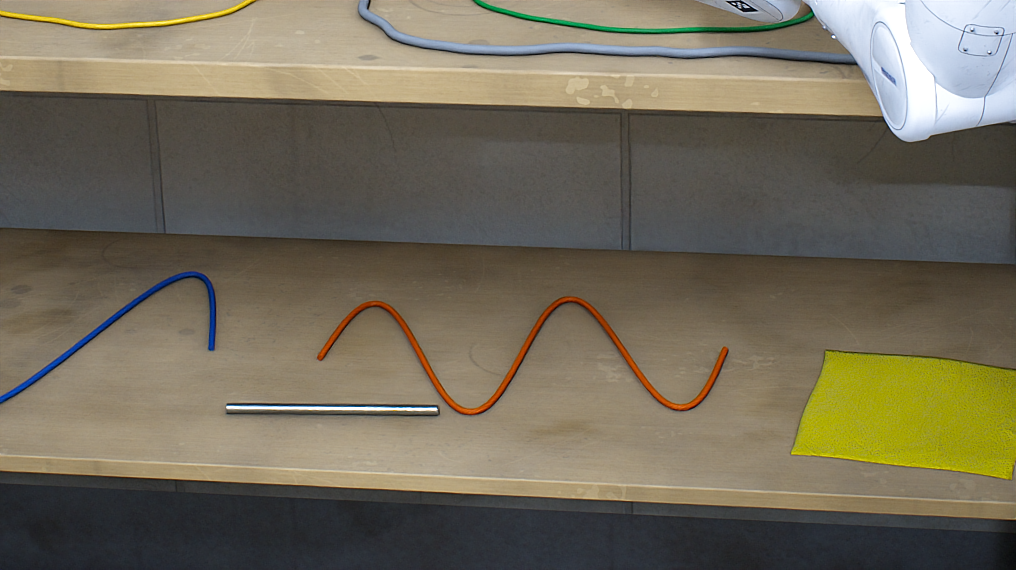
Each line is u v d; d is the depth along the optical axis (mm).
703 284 2921
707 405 2696
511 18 2406
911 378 2729
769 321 2844
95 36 2397
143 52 2362
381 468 2609
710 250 3006
